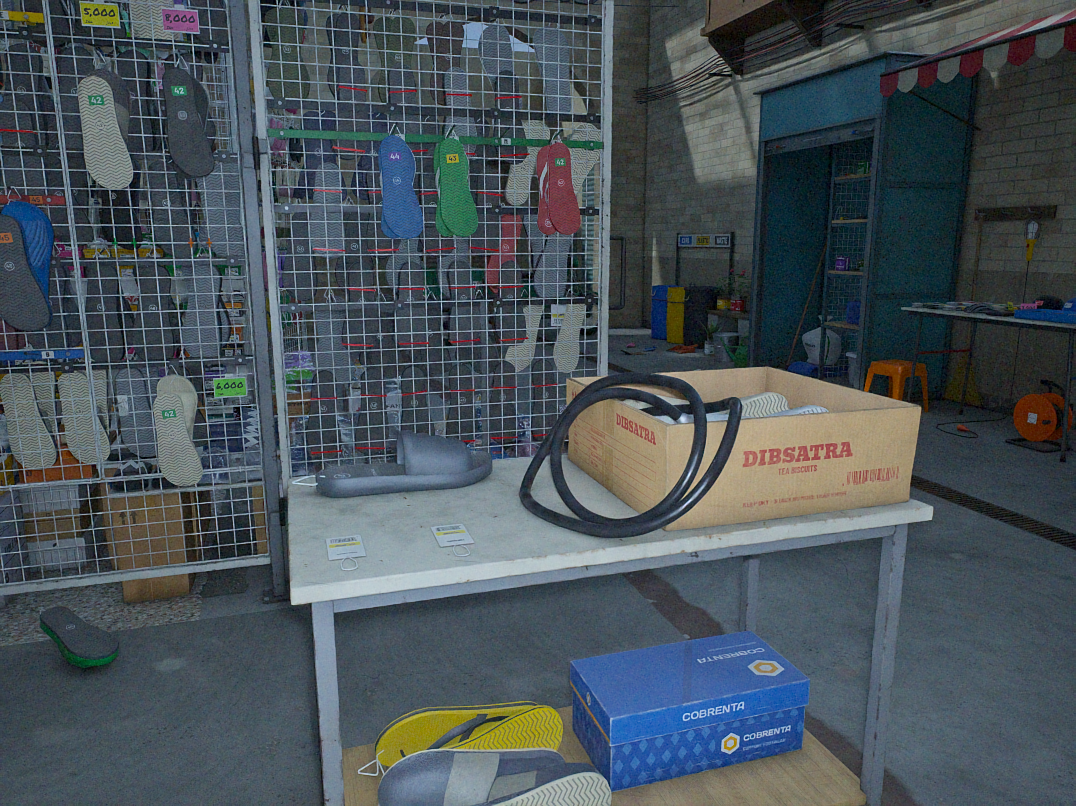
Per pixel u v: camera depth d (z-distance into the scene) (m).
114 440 3.145
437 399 5.849
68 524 2.812
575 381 1.376
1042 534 3.156
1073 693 2.046
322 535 1.068
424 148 2.498
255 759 1.790
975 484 3.797
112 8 2.153
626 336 9.679
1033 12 4.955
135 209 2.430
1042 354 5.046
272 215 2.381
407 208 2.353
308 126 2.479
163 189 2.278
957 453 4.350
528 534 1.070
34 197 2.176
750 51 7.617
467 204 2.411
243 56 2.260
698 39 8.824
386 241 2.516
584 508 1.112
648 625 2.410
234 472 2.698
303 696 2.037
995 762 1.776
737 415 1.057
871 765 1.280
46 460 2.351
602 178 2.666
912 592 2.634
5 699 2.025
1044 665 2.181
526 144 2.564
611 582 2.714
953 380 5.635
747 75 7.964
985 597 2.596
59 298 2.253
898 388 5.253
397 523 1.113
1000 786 1.698
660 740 1.313
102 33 2.229
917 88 5.242
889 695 1.259
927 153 5.365
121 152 2.103
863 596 2.605
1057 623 2.420
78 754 1.808
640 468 1.134
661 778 1.329
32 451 2.305
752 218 8.041
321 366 2.628
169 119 2.128
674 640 2.320
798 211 6.800
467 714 1.364
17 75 2.217
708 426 1.064
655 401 1.234
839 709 1.977
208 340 2.426
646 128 10.182
